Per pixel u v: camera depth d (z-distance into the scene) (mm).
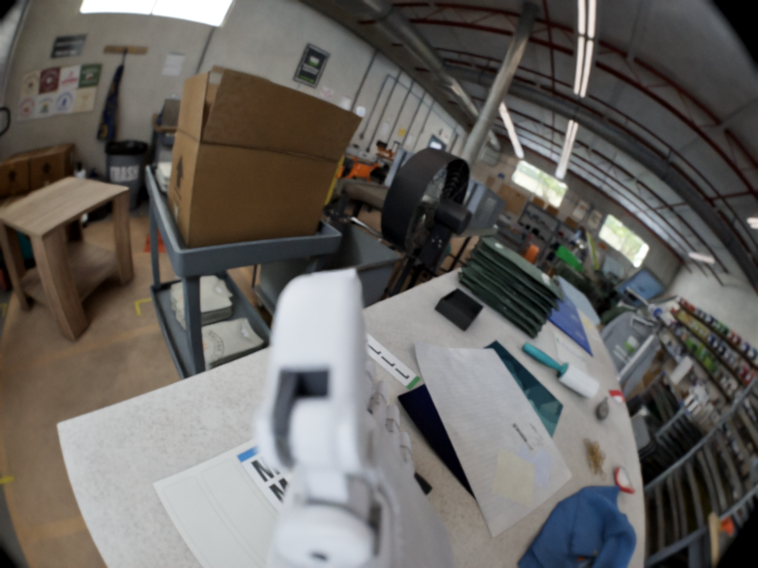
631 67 942
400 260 1620
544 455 266
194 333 581
